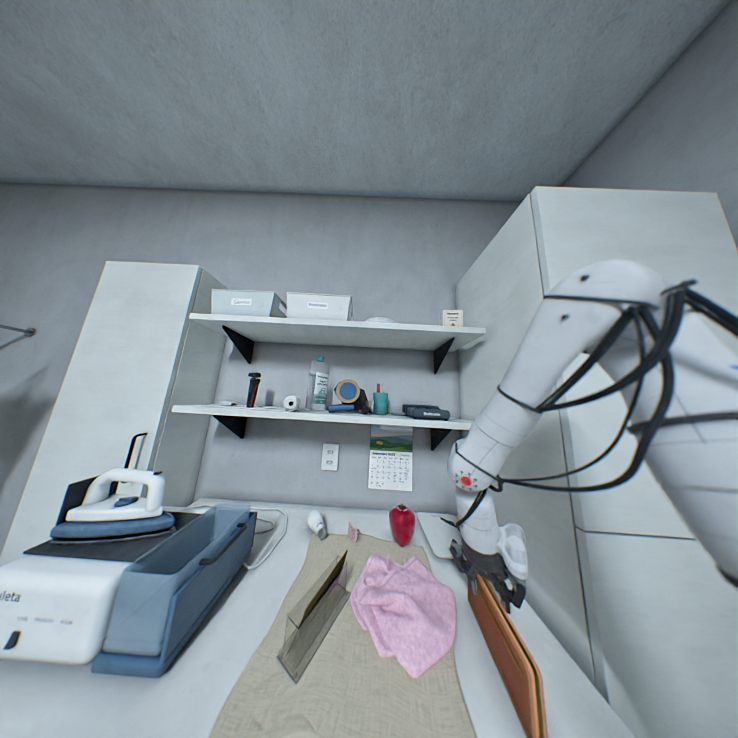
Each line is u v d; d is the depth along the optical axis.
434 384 0.891
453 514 0.788
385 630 0.357
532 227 0.524
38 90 0.774
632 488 0.379
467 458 0.307
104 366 0.693
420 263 1.014
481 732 0.264
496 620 0.337
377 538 0.624
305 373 0.906
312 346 0.931
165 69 0.705
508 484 0.558
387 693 0.294
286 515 0.709
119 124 0.861
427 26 0.597
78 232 1.070
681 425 0.149
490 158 0.904
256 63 0.681
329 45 0.638
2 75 0.741
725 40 0.539
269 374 0.906
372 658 0.333
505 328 0.606
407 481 0.808
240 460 0.834
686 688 0.320
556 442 0.426
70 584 0.319
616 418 0.404
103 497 0.448
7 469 0.835
